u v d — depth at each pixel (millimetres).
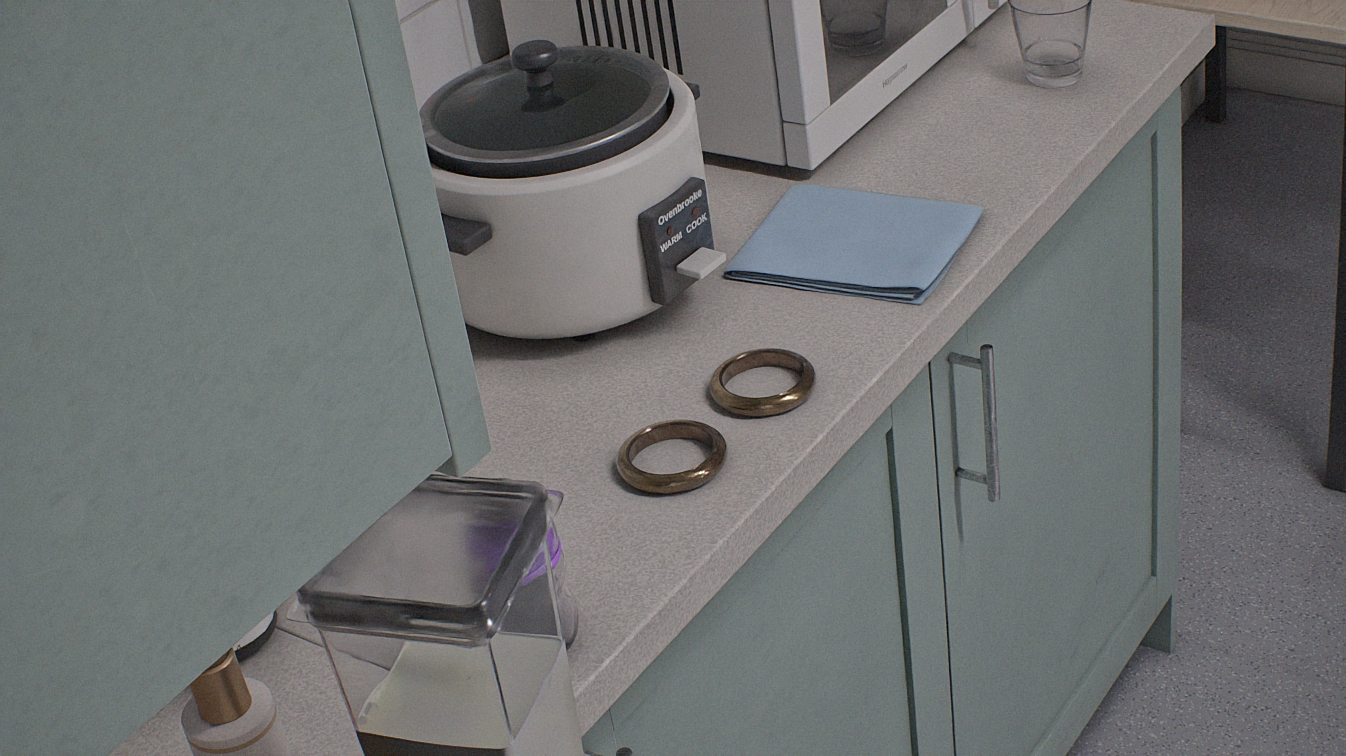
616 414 1580
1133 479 2307
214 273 507
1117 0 2133
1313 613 2595
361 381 565
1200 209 3537
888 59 1931
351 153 541
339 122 534
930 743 1941
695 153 1654
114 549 498
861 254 1725
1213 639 2584
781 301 1691
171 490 511
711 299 1709
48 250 459
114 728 511
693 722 1546
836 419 1533
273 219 521
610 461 1527
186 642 527
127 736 515
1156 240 2183
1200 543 2755
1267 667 2523
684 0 1831
